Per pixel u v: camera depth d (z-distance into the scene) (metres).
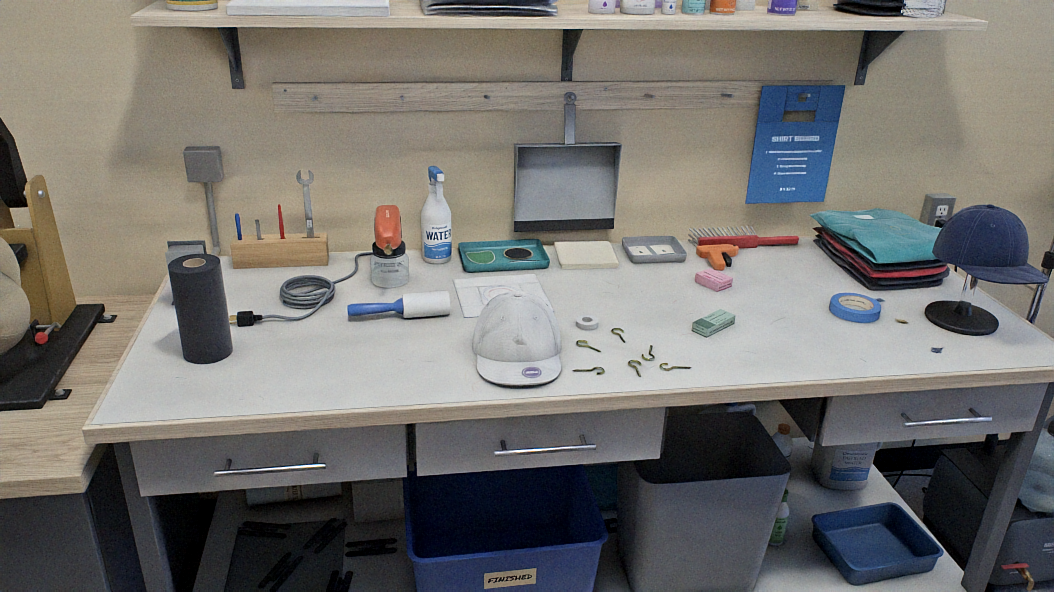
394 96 2.069
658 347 1.796
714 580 2.036
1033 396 1.835
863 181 2.394
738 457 2.171
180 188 2.107
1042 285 2.314
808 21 1.911
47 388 1.732
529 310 1.692
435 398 1.595
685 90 2.176
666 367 1.722
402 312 1.866
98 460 1.610
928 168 2.407
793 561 2.187
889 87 2.280
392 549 2.183
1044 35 2.283
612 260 2.173
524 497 2.246
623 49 2.125
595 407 1.626
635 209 2.323
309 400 1.577
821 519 2.263
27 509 1.578
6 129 1.795
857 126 2.316
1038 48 2.297
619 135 2.222
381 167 2.162
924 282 2.108
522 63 2.101
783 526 2.208
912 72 2.272
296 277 1.985
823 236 2.299
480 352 1.719
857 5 2.038
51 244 1.928
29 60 1.927
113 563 1.724
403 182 2.188
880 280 2.073
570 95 2.082
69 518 1.601
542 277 2.101
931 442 2.872
